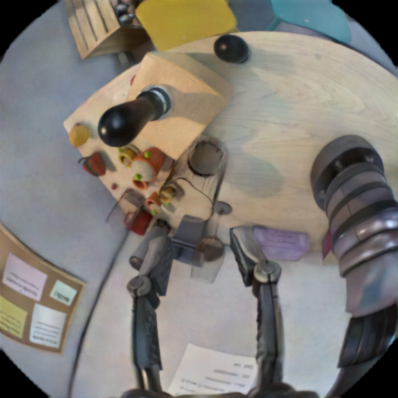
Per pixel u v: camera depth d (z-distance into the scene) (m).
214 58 0.172
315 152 0.236
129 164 0.395
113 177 0.533
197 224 0.514
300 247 0.409
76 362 0.312
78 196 0.581
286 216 0.410
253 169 0.330
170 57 0.127
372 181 0.117
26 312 0.212
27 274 0.292
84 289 0.557
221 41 0.096
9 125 0.189
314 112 0.180
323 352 0.205
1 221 0.214
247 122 0.251
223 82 0.179
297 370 0.202
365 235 0.109
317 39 0.071
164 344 0.433
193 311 0.518
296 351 0.272
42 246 0.396
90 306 0.577
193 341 0.426
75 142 0.326
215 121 0.270
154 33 0.285
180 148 0.218
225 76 0.195
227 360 0.338
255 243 0.074
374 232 0.095
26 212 0.334
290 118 0.211
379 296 0.052
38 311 0.278
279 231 0.465
